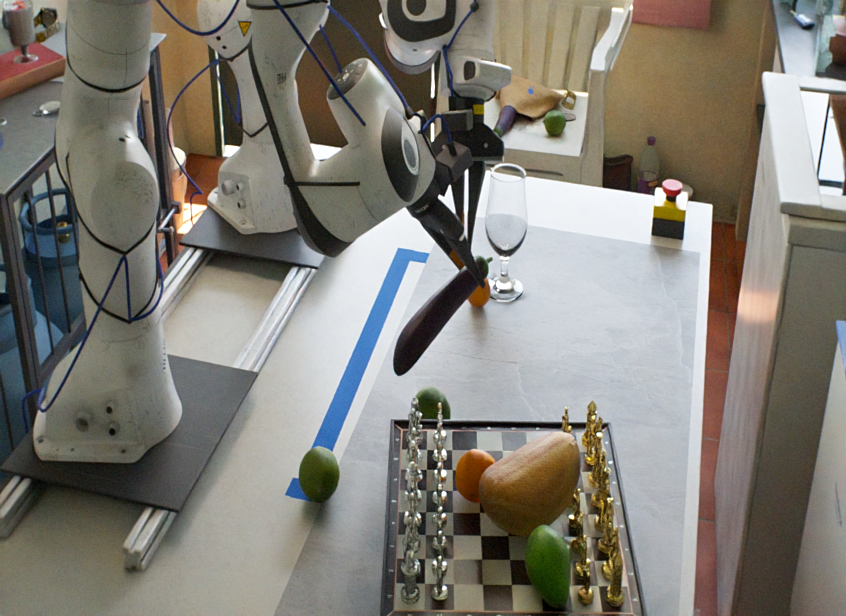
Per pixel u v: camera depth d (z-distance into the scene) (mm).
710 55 3802
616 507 1482
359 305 1984
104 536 1525
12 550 1502
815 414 2077
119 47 1395
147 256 1520
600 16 3568
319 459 1551
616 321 1956
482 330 1927
